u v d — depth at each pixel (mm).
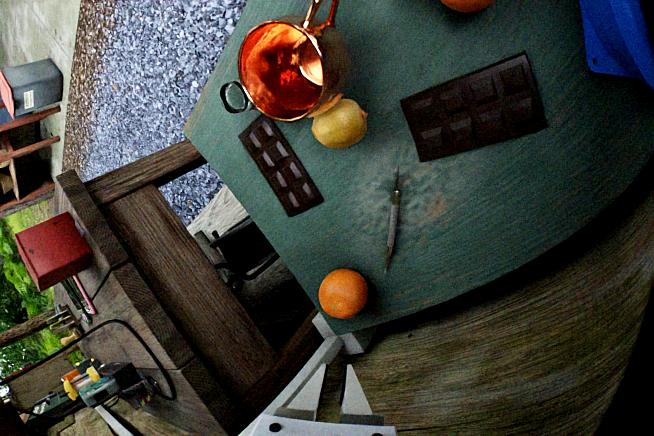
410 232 250
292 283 939
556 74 89
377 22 217
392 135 244
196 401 370
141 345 470
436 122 197
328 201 334
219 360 419
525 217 136
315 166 335
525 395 80
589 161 72
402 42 204
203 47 1198
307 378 342
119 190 538
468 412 128
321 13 261
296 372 414
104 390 548
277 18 225
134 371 573
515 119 130
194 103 1363
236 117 414
